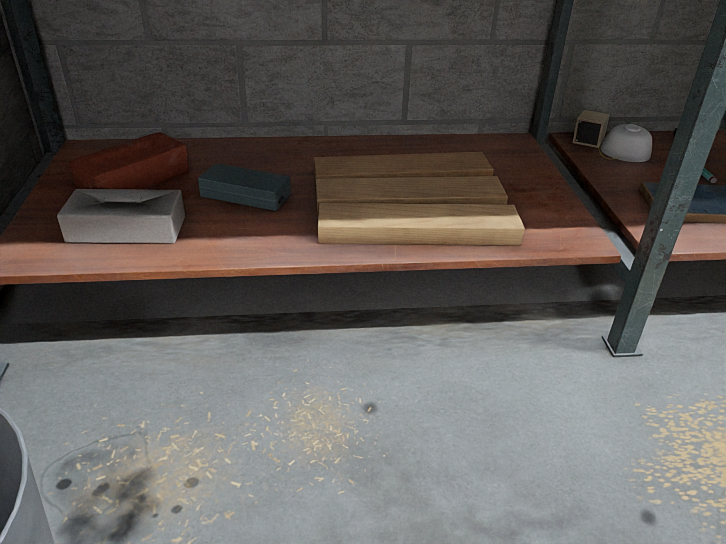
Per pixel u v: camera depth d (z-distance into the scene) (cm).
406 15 147.2
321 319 130.0
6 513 73.2
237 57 149.2
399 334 126.9
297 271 113.0
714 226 127.2
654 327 130.7
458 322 130.3
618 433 107.9
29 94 142.4
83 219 113.5
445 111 161.9
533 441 106.1
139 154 134.4
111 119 154.9
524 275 144.3
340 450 103.5
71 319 128.0
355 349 123.0
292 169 142.5
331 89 155.8
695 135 96.7
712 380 118.7
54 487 96.6
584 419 110.2
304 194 133.4
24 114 148.6
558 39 149.9
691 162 99.4
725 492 99.0
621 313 119.9
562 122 166.9
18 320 127.3
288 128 160.5
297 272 113.2
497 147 154.8
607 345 125.1
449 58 154.0
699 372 120.4
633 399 114.3
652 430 108.6
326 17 145.9
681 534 92.9
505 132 166.8
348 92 156.6
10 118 141.3
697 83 94.6
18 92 145.9
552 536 92.1
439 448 104.4
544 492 98.1
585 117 154.7
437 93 158.9
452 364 120.4
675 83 163.4
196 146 150.8
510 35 152.1
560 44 150.6
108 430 105.6
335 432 106.5
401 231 117.1
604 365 121.2
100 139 152.6
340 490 97.4
